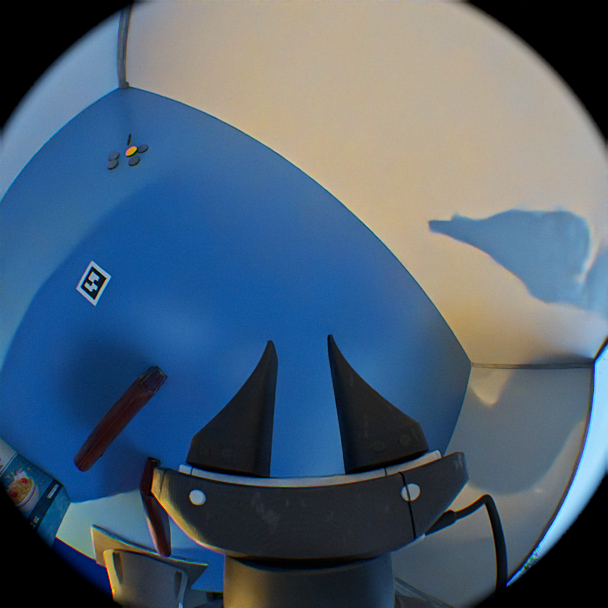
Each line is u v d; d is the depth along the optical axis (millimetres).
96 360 186
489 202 222
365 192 370
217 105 263
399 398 465
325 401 358
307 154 340
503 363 619
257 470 57
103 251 202
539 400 365
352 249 425
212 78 193
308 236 375
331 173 363
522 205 172
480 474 421
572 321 198
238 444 62
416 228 383
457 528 294
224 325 290
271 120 284
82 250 181
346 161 321
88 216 183
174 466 216
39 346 122
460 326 603
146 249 240
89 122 134
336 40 99
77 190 162
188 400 250
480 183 206
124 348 213
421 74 106
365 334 419
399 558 339
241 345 299
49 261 141
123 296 219
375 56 109
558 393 282
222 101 252
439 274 462
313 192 393
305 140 309
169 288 255
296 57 143
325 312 375
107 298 205
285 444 312
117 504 130
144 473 159
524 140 84
